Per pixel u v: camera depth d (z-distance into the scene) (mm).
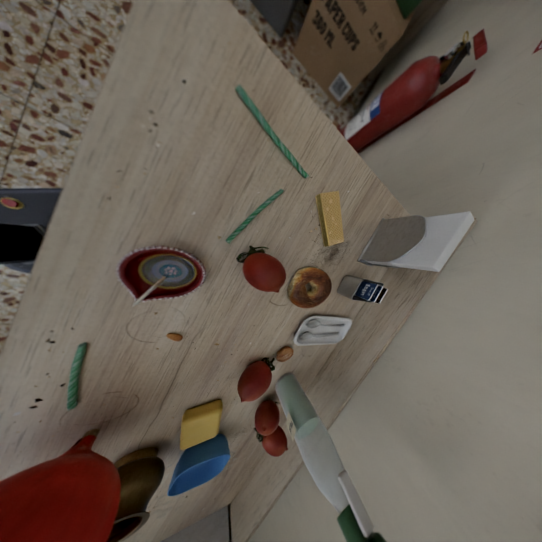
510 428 188
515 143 298
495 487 181
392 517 231
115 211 139
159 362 206
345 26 683
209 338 226
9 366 145
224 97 142
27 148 589
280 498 376
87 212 132
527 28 371
